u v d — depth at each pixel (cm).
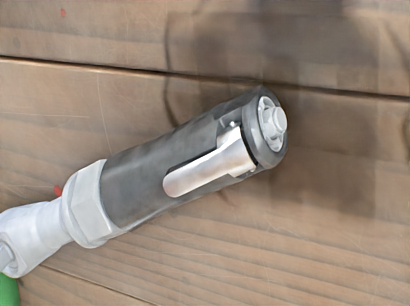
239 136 24.3
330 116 25.3
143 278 37.3
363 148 25.1
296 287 30.7
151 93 30.3
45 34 32.6
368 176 25.6
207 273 33.9
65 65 33.1
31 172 38.9
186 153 26.4
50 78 33.9
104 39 30.4
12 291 45.7
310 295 30.4
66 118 34.7
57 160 36.8
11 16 33.4
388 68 23.2
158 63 29.2
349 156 25.6
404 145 24.2
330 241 28.3
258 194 29.4
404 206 25.4
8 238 36.9
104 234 31.2
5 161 39.9
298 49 24.7
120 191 29.3
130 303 39.3
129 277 38.1
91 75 32.1
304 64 24.9
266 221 29.9
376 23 22.7
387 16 22.3
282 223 29.4
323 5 23.4
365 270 27.9
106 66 31.9
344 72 24.1
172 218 33.5
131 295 38.8
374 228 26.7
